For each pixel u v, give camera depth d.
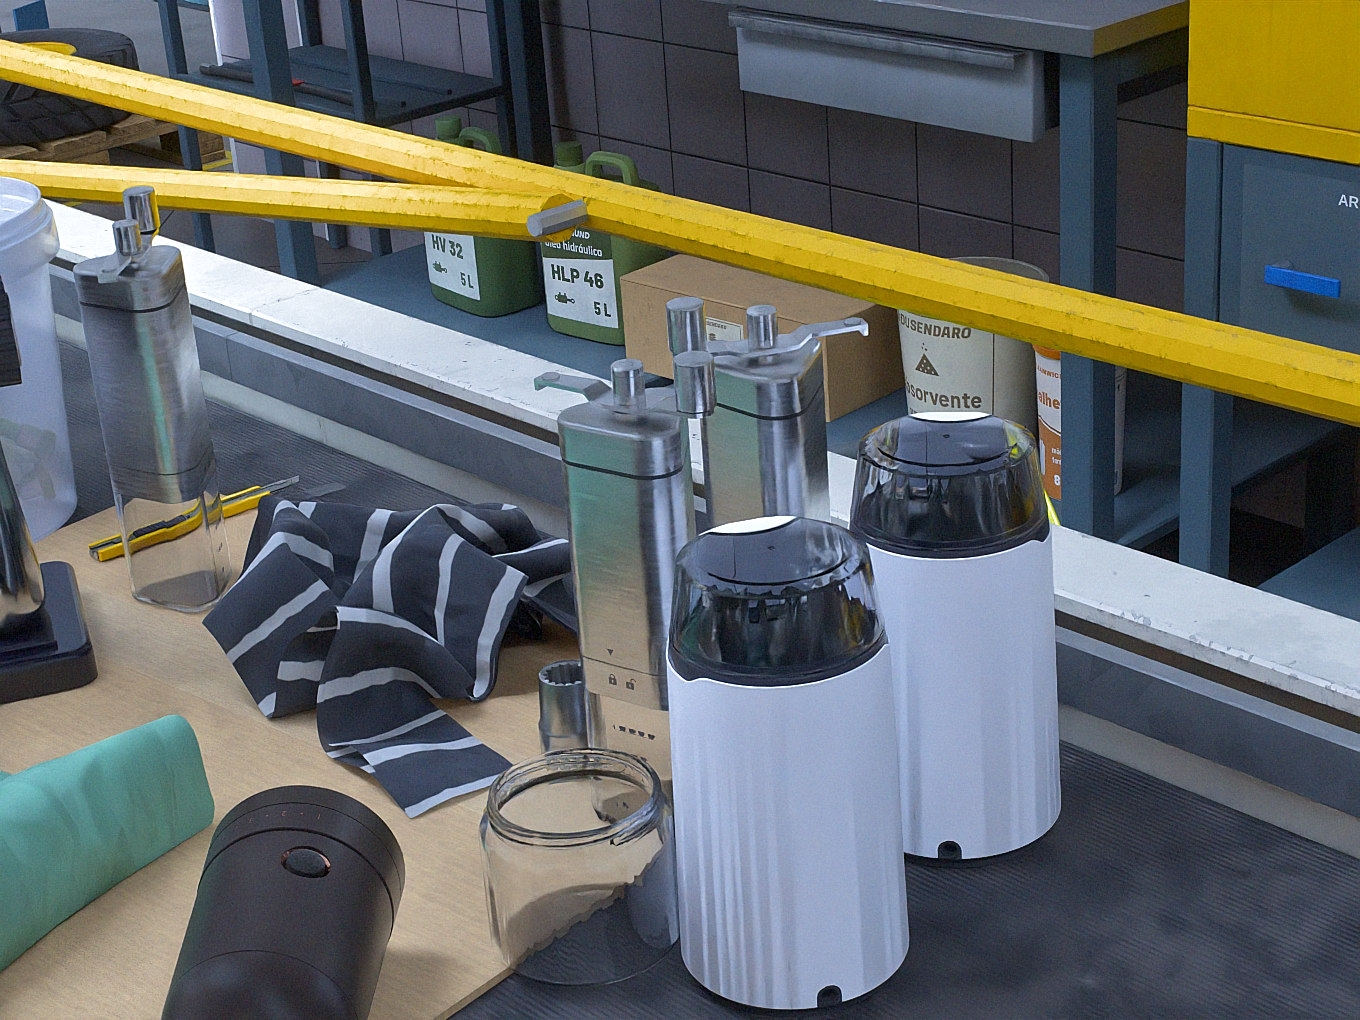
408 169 1.625
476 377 1.403
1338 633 1.026
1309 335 2.574
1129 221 3.520
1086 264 2.770
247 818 0.892
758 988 0.874
